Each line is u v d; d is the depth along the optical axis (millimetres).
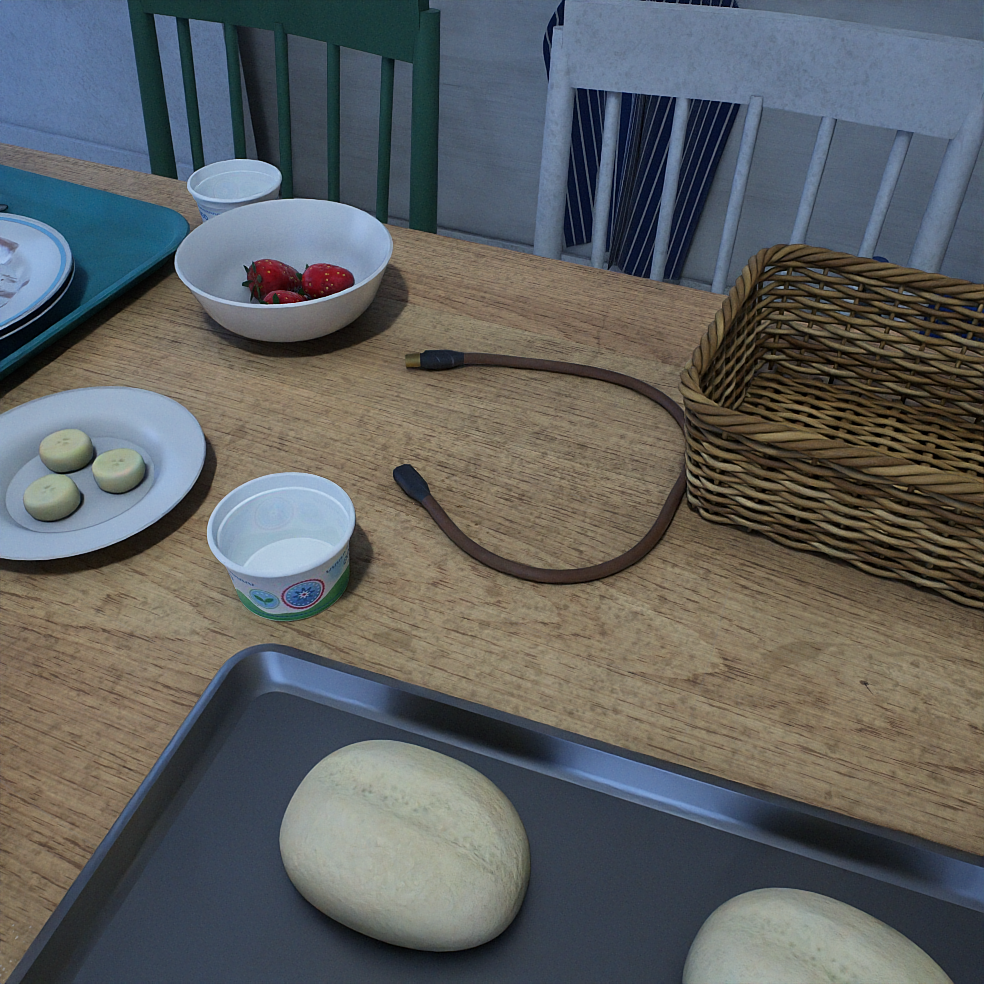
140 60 1101
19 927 384
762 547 537
